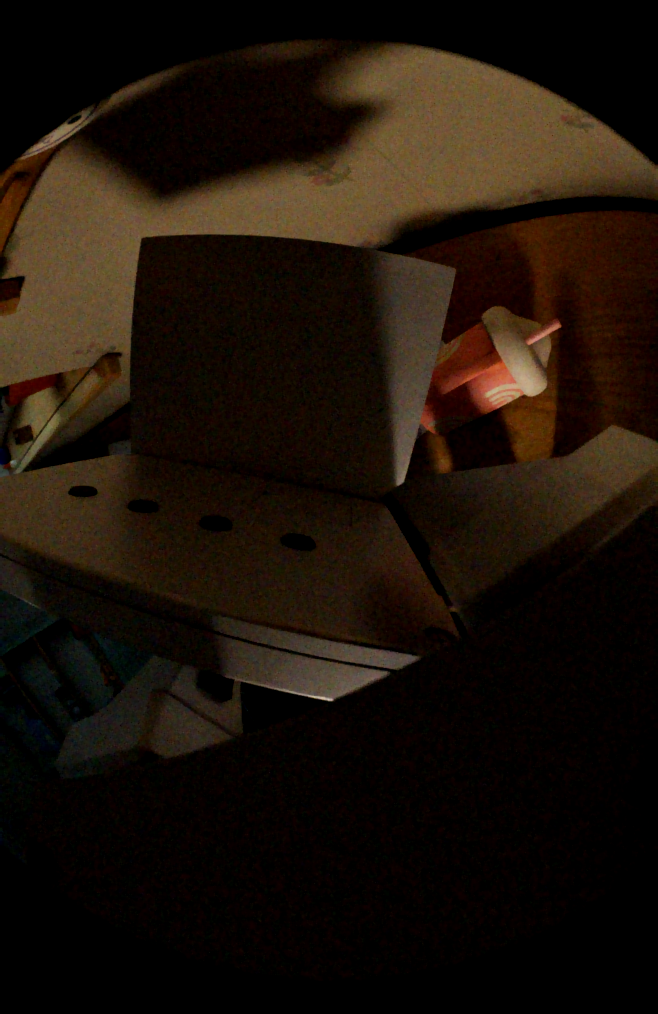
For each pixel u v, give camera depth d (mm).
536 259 236
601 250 200
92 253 169
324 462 125
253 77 65
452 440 350
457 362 253
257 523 78
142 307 105
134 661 2105
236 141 115
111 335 332
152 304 104
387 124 119
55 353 302
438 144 140
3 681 1440
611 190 158
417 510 50
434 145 142
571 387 267
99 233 151
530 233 228
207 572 51
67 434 848
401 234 286
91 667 2099
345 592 54
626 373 234
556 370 269
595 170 133
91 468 94
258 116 98
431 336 102
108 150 82
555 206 220
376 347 106
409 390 111
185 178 134
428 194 210
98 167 91
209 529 68
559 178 165
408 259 92
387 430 118
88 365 395
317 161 151
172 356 112
